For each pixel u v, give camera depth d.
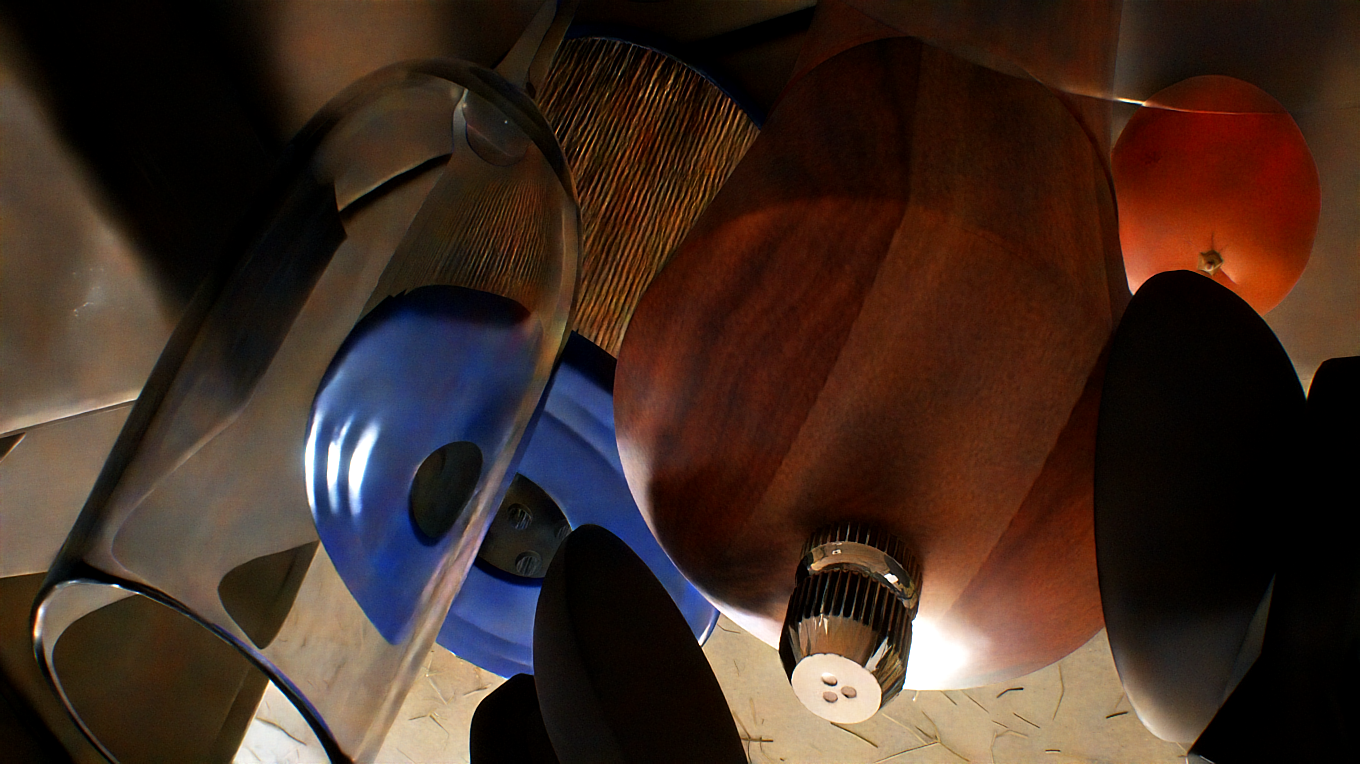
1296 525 0.117
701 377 0.155
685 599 0.331
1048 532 0.151
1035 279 0.141
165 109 0.380
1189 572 0.124
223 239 0.396
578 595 0.180
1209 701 0.129
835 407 0.147
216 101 0.398
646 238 0.324
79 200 0.362
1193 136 0.308
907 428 0.146
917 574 0.152
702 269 0.152
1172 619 0.125
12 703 0.939
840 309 0.145
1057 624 0.162
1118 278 0.157
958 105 0.160
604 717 0.154
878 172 0.147
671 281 0.155
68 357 0.404
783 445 0.152
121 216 0.365
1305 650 0.110
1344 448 0.118
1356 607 0.113
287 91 0.414
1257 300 0.318
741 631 1.656
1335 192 0.335
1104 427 0.127
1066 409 0.144
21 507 0.599
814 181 0.148
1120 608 0.126
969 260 0.141
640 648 0.189
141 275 0.373
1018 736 1.628
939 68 0.167
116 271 0.374
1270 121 0.306
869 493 0.150
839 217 0.143
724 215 0.152
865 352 0.145
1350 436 0.119
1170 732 0.133
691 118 0.352
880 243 0.142
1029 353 0.142
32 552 0.619
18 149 0.357
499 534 0.364
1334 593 0.112
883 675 0.144
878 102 0.161
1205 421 0.125
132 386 0.403
